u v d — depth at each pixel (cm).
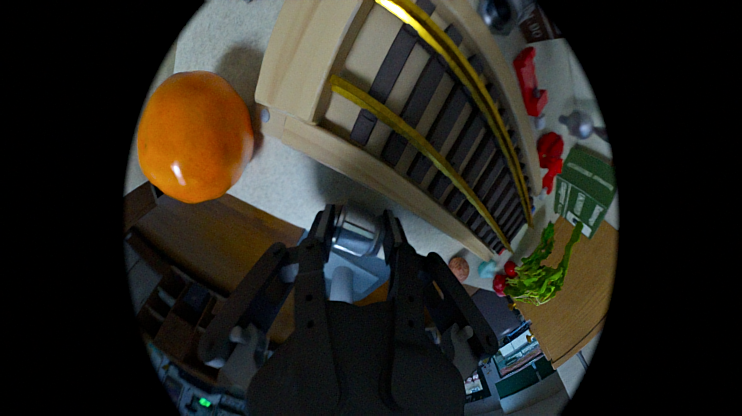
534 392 101.5
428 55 5.3
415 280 5.7
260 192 9.6
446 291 6.1
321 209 11.2
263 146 7.9
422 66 5.7
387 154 7.7
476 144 8.3
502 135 6.6
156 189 34.6
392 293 6.3
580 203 8.2
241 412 102.6
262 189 9.5
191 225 63.8
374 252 9.7
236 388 126.5
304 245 6.8
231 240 77.5
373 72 5.8
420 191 8.8
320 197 10.7
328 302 5.1
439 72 5.3
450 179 8.6
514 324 64.0
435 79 5.5
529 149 7.3
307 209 11.1
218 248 79.7
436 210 9.6
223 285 107.4
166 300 52.3
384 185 8.2
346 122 7.1
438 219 10.1
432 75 5.4
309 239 6.9
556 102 6.0
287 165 8.9
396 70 5.3
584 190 6.8
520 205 11.2
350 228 8.7
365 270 58.9
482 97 5.4
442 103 6.8
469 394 263.0
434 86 5.7
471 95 5.8
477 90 5.3
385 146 7.8
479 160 8.2
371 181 8.0
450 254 16.6
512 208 11.2
